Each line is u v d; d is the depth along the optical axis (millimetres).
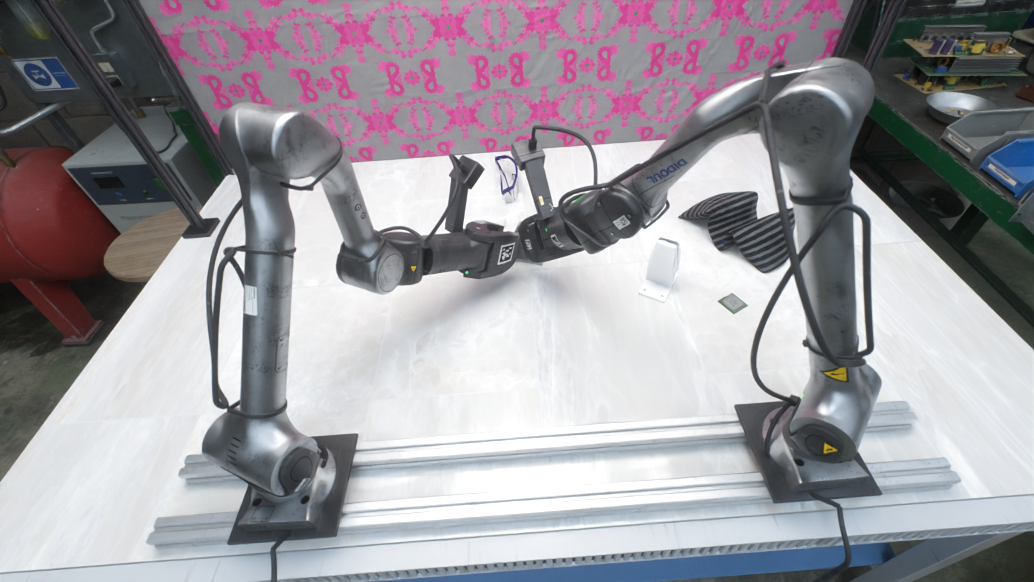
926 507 587
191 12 984
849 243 416
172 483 656
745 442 655
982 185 993
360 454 640
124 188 1638
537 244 786
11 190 1534
